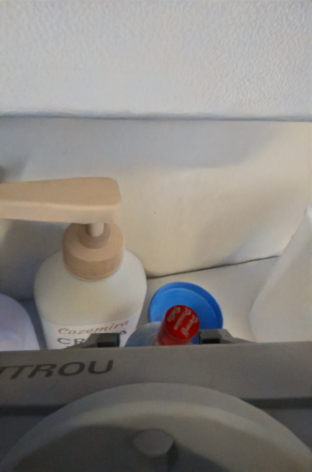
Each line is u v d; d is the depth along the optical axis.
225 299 0.312
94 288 0.160
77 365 0.086
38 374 0.081
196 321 0.118
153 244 0.274
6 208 0.119
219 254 0.327
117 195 0.131
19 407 0.066
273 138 0.216
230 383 0.072
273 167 0.241
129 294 0.172
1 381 0.078
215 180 0.232
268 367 0.080
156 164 0.202
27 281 0.259
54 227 0.218
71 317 0.166
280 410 0.064
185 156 0.204
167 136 0.187
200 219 0.266
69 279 0.160
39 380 0.078
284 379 0.073
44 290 0.164
